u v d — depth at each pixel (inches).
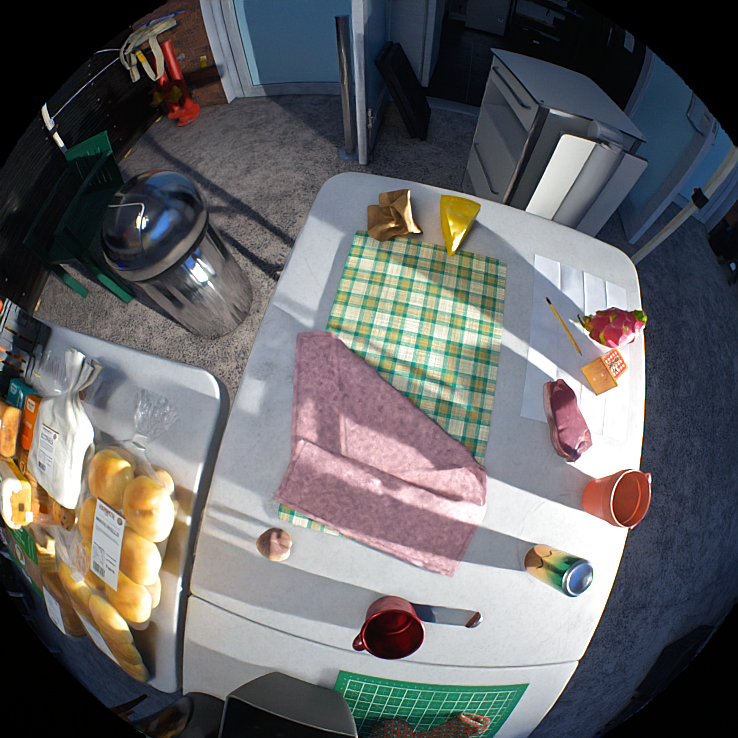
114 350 23.17
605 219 37.20
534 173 35.57
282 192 62.99
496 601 18.45
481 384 22.23
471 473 20.56
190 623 17.72
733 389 51.33
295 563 19.33
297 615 18.33
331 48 58.90
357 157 65.29
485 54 87.06
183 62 55.74
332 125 69.39
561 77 27.68
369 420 21.32
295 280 24.42
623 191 31.15
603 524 19.53
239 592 18.65
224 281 45.11
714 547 41.17
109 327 55.61
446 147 66.86
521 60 28.36
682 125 28.85
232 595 18.57
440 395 22.05
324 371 22.33
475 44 90.76
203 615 17.99
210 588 18.63
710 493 45.24
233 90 73.85
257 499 20.40
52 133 29.95
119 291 53.57
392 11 48.42
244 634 17.75
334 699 14.78
